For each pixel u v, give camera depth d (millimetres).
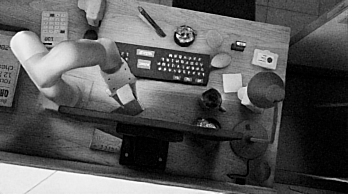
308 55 2050
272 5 2494
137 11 1633
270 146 1626
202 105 1547
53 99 1294
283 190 1596
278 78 1298
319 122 2436
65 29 1576
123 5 1629
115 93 1429
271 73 1303
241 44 1589
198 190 819
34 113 1540
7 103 1526
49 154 1528
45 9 1592
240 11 1979
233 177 1594
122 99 1583
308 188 2159
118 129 1172
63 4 1603
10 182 781
